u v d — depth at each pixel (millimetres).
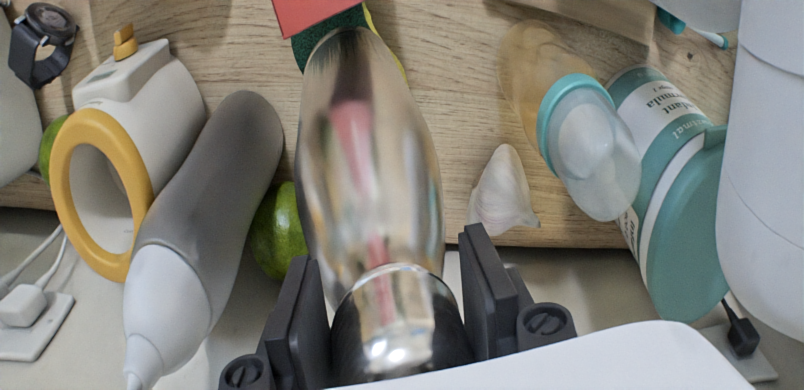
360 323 113
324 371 116
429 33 371
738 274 127
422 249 140
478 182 400
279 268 375
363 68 217
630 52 377
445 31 371
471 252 114
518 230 454
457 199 437
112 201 340
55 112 374
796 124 95
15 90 330
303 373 93
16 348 280
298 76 383
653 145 302
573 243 463
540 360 52
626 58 380
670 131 292
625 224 337
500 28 370
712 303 296
